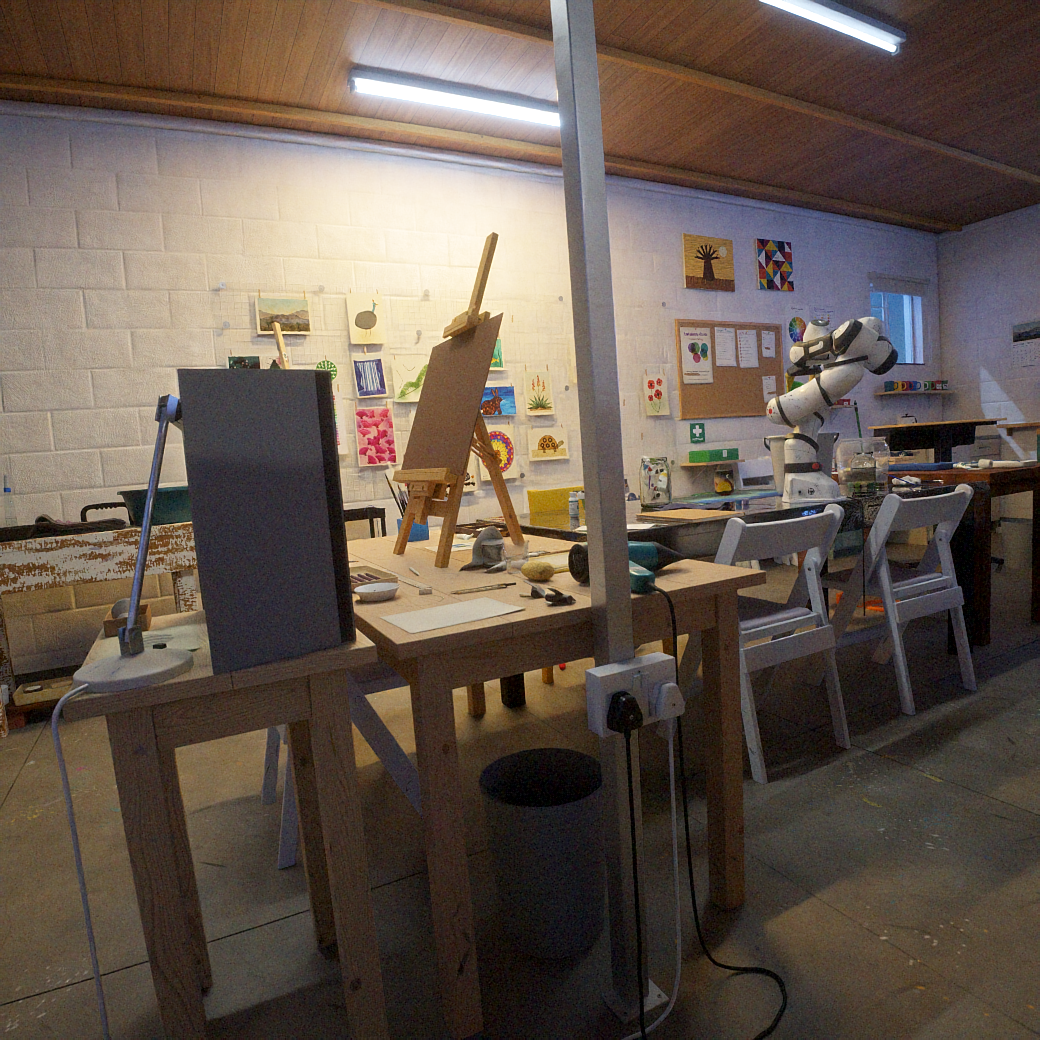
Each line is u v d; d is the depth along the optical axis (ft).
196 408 2.759
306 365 12.245
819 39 9.959
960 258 20.181
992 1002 3.521
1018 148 14.212
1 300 10.027
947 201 17.607
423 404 6.587
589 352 3.411
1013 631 10.093
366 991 3.363
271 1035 3.727
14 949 4.508
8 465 10.199
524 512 14.474
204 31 8.769
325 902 4.451
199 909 4.087
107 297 10.705
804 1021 3.562
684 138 13.236
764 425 17.583
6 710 8.876
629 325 15.449
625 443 15.581
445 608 3.903
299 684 3.160
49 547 8.788
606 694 3.390
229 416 2.841
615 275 15.202
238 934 4.629
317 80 10.258
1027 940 3.940
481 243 13.657
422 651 3.268
